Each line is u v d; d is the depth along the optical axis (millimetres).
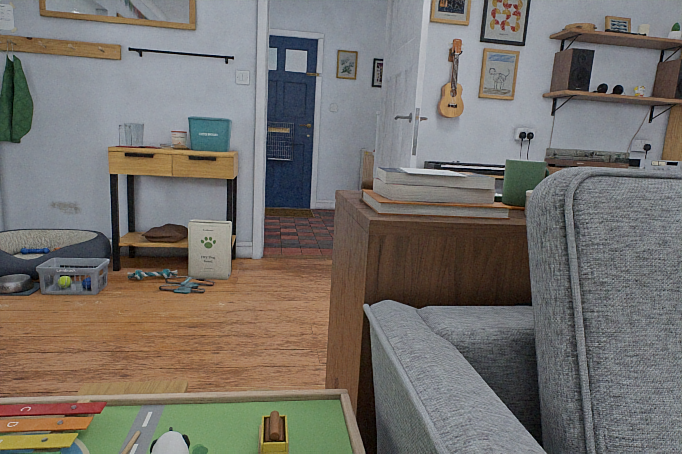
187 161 2748
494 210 810
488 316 680
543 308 549
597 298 508
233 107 3087
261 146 3149
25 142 2941
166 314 2208
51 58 2872
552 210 548
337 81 5480
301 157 5606
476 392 478
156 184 3109
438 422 421
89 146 3002
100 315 2151
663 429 470
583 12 3316
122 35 2906
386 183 813
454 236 748
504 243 764
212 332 2041
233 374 1697
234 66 3039
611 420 481
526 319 677
